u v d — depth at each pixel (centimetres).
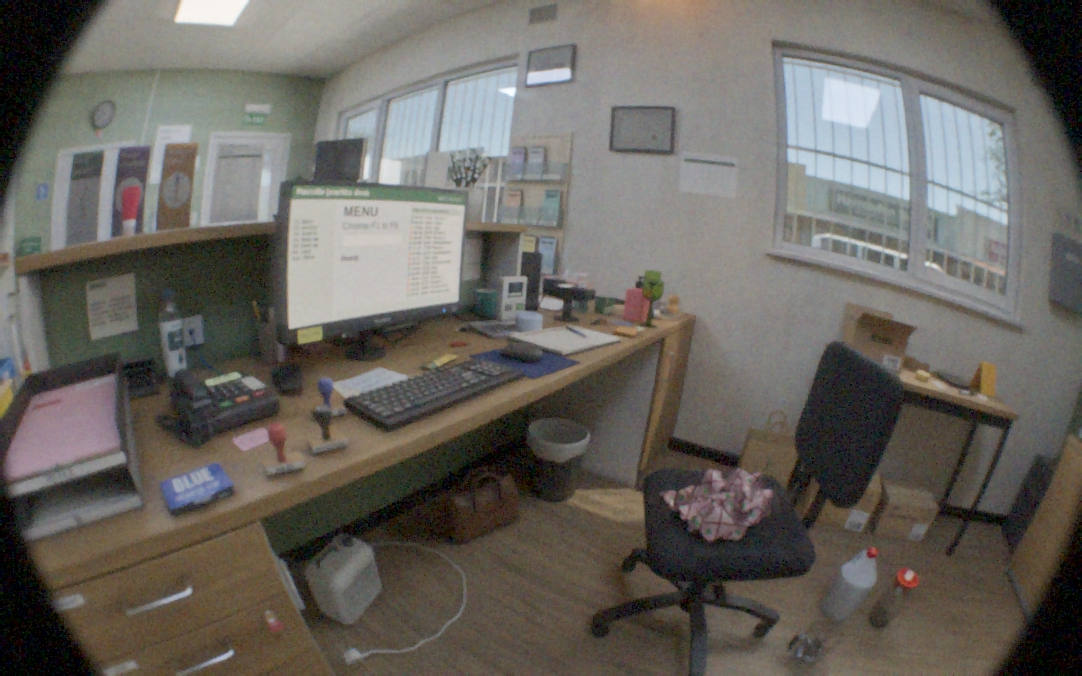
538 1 215.0
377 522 139.3
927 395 110.5
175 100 220.9
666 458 213.4
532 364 106.6
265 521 97.3
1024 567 54.4
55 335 36.9
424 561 126.4
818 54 141.0
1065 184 55.3
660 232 208.5
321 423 54.9
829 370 94.0
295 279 73.4
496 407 82.1
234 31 189.5
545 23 216.6
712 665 85.5
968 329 119.5
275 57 271.4
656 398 174.6
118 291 52.6
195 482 37.6
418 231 98.2
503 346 120.9
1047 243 74.7
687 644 95.4
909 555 111.0
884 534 128.1
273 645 41.5
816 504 91.3
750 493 88.1
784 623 96.7
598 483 187.7
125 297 54.7
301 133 371.9
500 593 116.8
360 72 327.9
